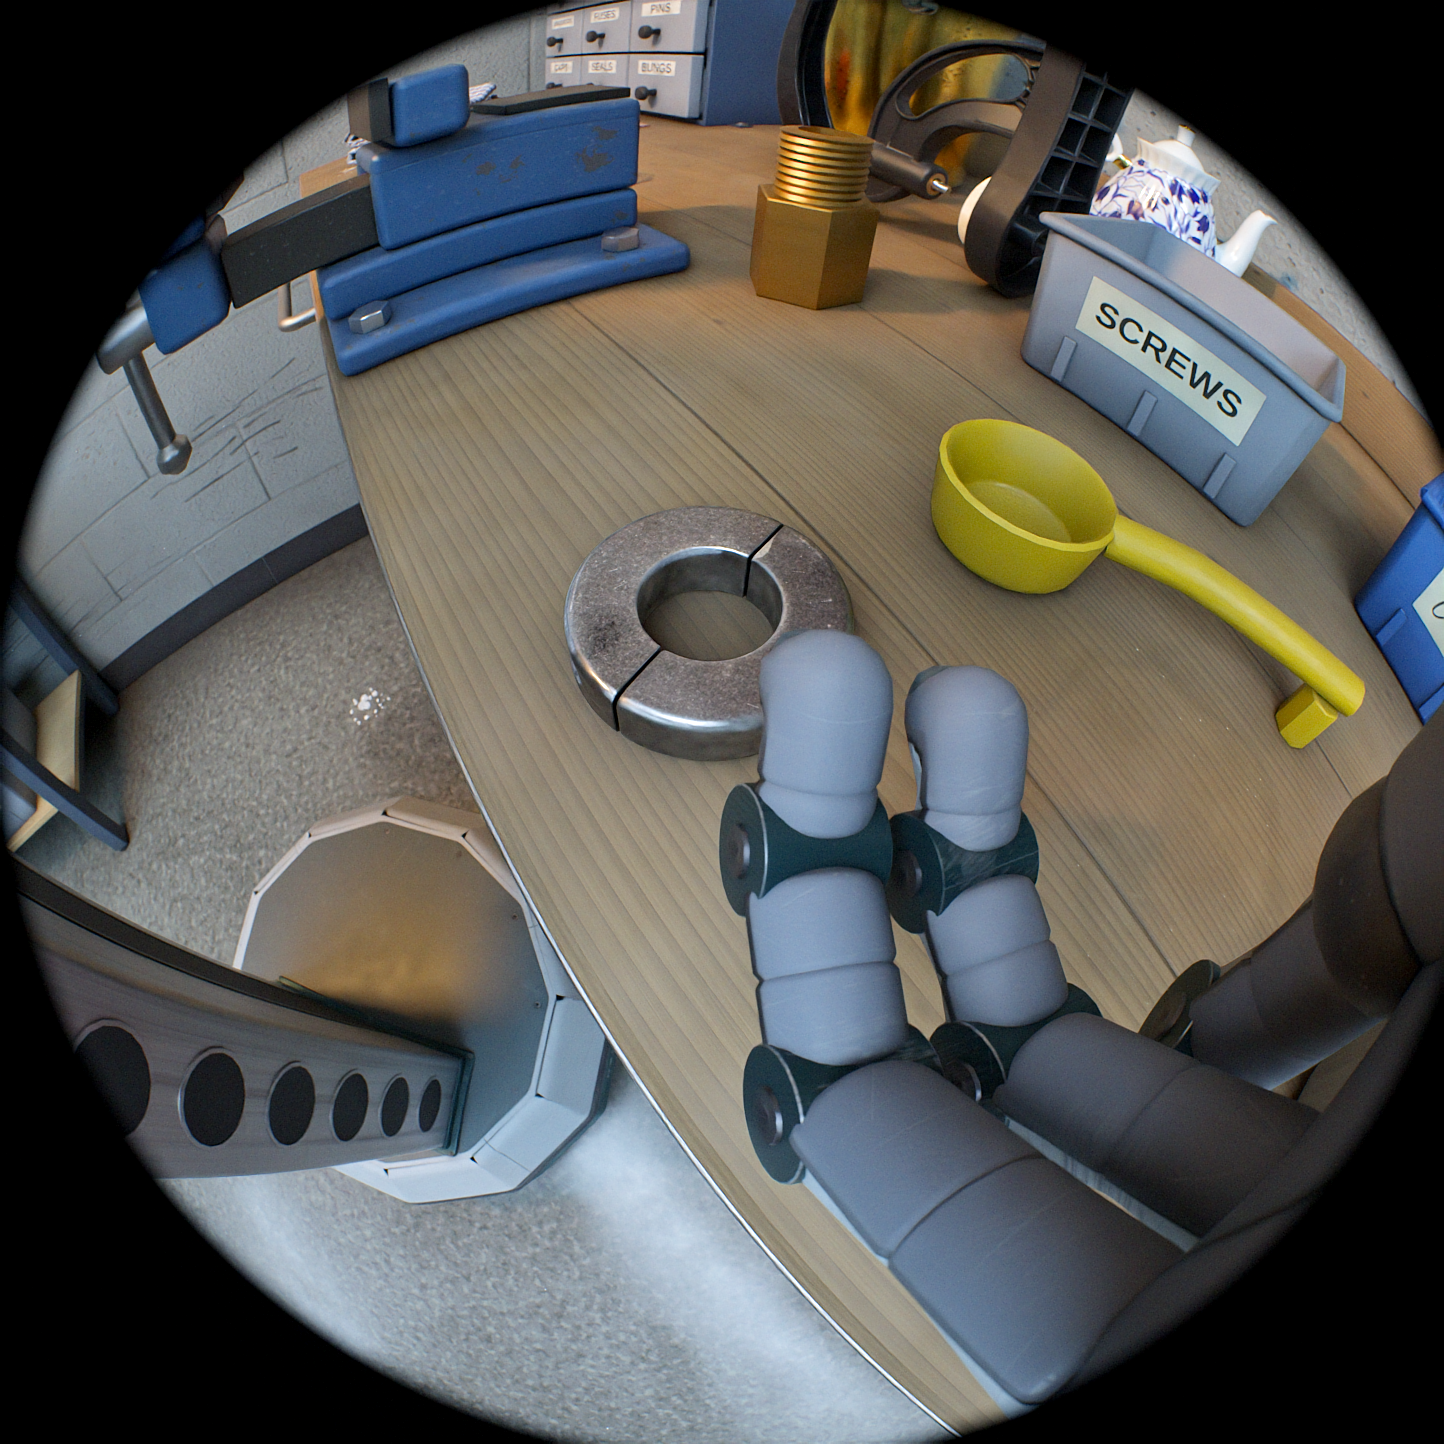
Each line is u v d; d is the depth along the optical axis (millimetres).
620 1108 857
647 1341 655
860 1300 88
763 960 66
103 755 1006
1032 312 220
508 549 166
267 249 164
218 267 149
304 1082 325
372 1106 422
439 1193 598
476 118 178
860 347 231
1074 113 174
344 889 727
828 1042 59
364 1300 607
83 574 823
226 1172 219
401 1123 475
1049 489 179
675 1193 797
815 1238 95
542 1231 741
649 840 132
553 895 125
